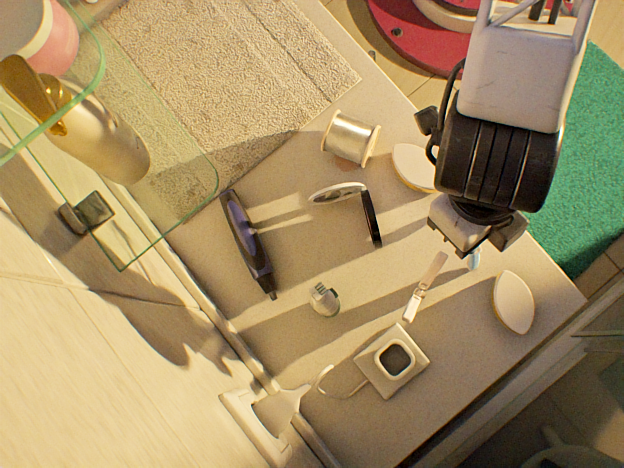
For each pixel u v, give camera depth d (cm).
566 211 171.2
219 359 73.3
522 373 159.1
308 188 90.4
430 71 179.2
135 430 39.6
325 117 91.8
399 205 89.2
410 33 177.5
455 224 66.3
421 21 177.8
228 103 92.6
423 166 86.9
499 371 85.0
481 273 87.1
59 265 49.1
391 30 178.0
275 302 88.4
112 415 38.3
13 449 27.3
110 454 34.5
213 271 89.6
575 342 159.3
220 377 67.7
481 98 53.4
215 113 92.5
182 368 58.0
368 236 88.9
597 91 175.5
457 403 84.8
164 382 51.0
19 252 43.7
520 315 83.1
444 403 84.9
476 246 70.2
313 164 90.9
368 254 88.5
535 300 86.0
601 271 169.0
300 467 69.9
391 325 86.8
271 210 90.3
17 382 31.5
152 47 94.7
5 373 31.1
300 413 85.1
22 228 47.6
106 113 50.2
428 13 175.3
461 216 66.4
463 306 86.6
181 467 41.7
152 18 95.4
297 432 81.8
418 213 88.9
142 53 94.7
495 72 52.0
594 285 168.6
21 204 51.4
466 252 69.0
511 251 87.2
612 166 172.2
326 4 185.6
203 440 49.2
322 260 88.8
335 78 92.1
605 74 176.1
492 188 56.7
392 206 89.3
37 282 43.0
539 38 50.0
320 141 91.3
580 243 169.7
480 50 51.6
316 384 78.8
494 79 52.3
